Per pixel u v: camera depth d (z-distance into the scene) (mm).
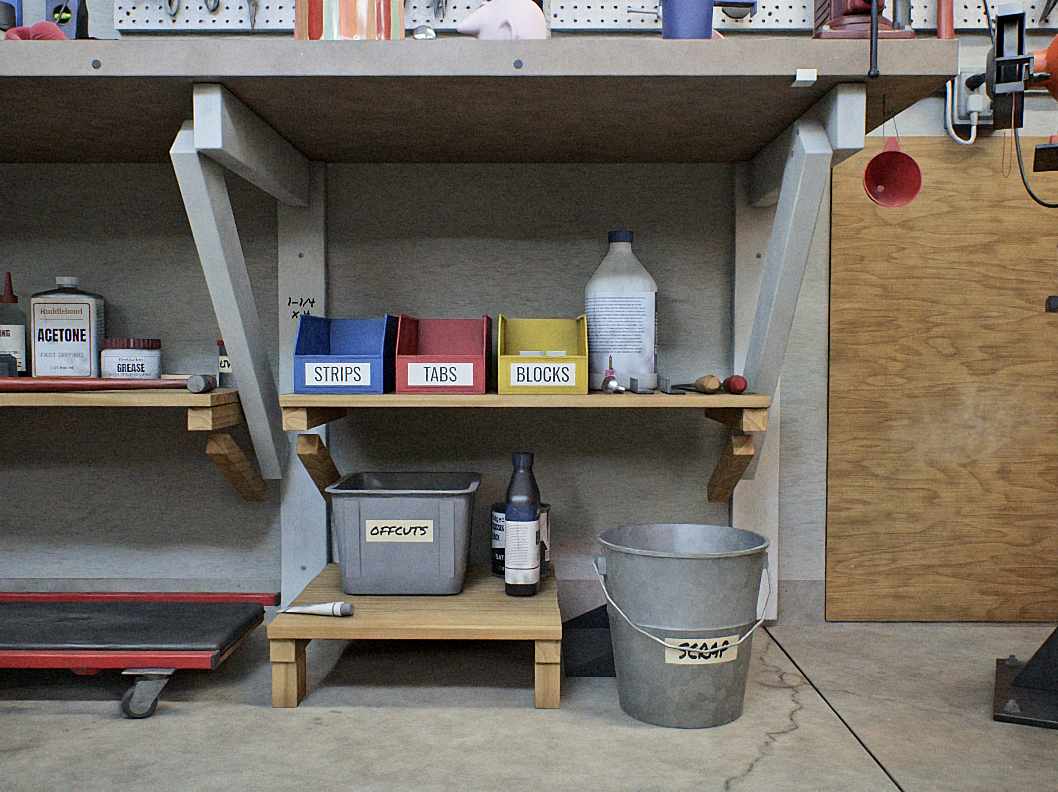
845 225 1969
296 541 1979
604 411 2001
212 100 1386
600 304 1754
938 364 1980
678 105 1513
